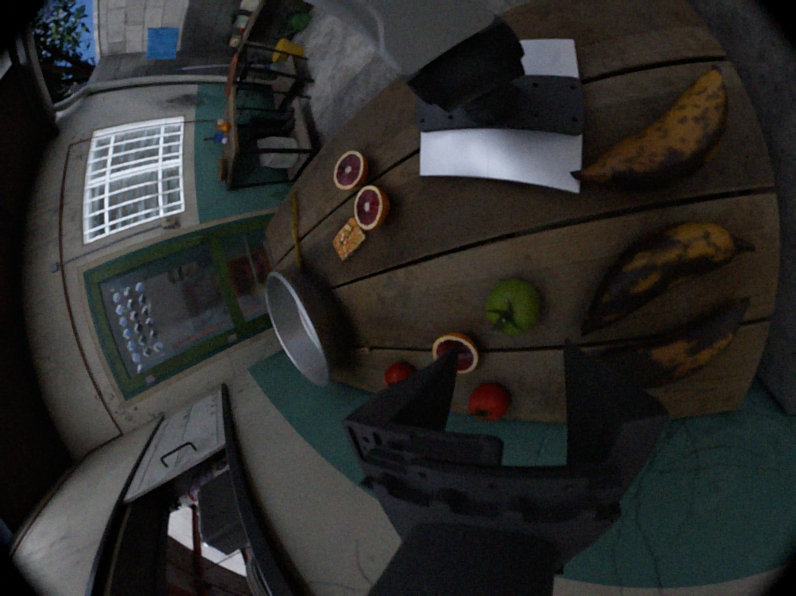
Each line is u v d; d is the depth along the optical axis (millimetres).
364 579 109
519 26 87
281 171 1605
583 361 75
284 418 558
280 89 1238
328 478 306
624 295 133
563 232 187
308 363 631
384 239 351
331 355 473
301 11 731
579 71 88
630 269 124
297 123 1321
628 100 73
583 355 80
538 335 246
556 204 181
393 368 406
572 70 88
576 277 194
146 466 244
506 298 210
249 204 1394
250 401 728
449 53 66
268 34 870
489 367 311
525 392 283
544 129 139
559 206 179
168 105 618
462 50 62
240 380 1049
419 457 54
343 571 120
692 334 88
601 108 98
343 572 119
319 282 517
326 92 1192
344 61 961
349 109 1153
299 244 537
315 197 427
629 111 79
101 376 416
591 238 168
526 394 282
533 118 139
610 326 178
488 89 89
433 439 60
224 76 890
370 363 515
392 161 284
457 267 290
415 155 259
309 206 452
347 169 301
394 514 52
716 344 61
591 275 181
